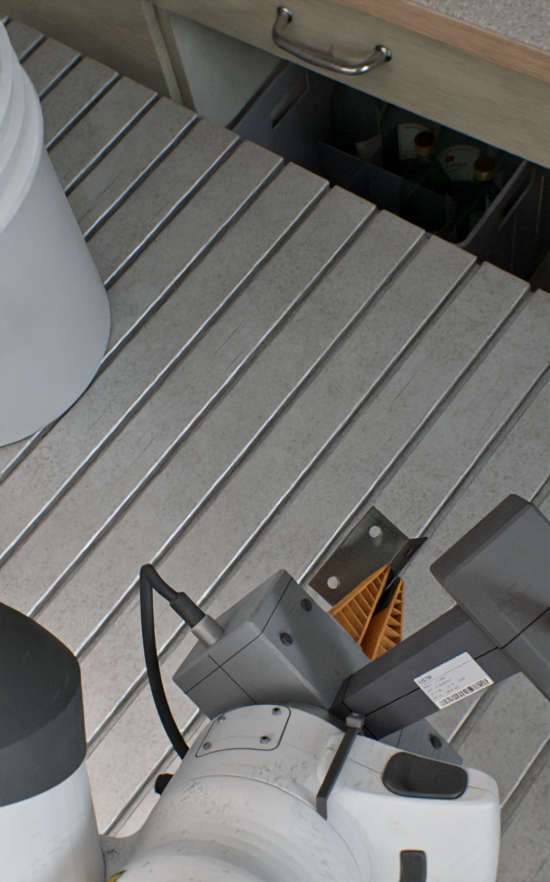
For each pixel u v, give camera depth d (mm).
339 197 1132
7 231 856
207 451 1029
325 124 1816
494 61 1028
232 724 437
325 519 980
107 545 1003
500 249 1596
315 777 409
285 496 998
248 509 996
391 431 1007
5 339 930
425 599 933
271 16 1228
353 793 406
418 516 967
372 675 457
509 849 838
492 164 1521
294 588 502
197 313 1098
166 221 1163
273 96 1641
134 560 992
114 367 1086
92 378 1079
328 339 1061
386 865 416
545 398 997
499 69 1076
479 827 409
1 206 830
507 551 410
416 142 1558
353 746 426
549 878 825
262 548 977
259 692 476
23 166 844
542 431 983
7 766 335
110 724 942
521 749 868
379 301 1070
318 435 1017
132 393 1070
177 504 1010
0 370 957
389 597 596
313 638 489
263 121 1651
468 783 416
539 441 979
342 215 1122
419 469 986
